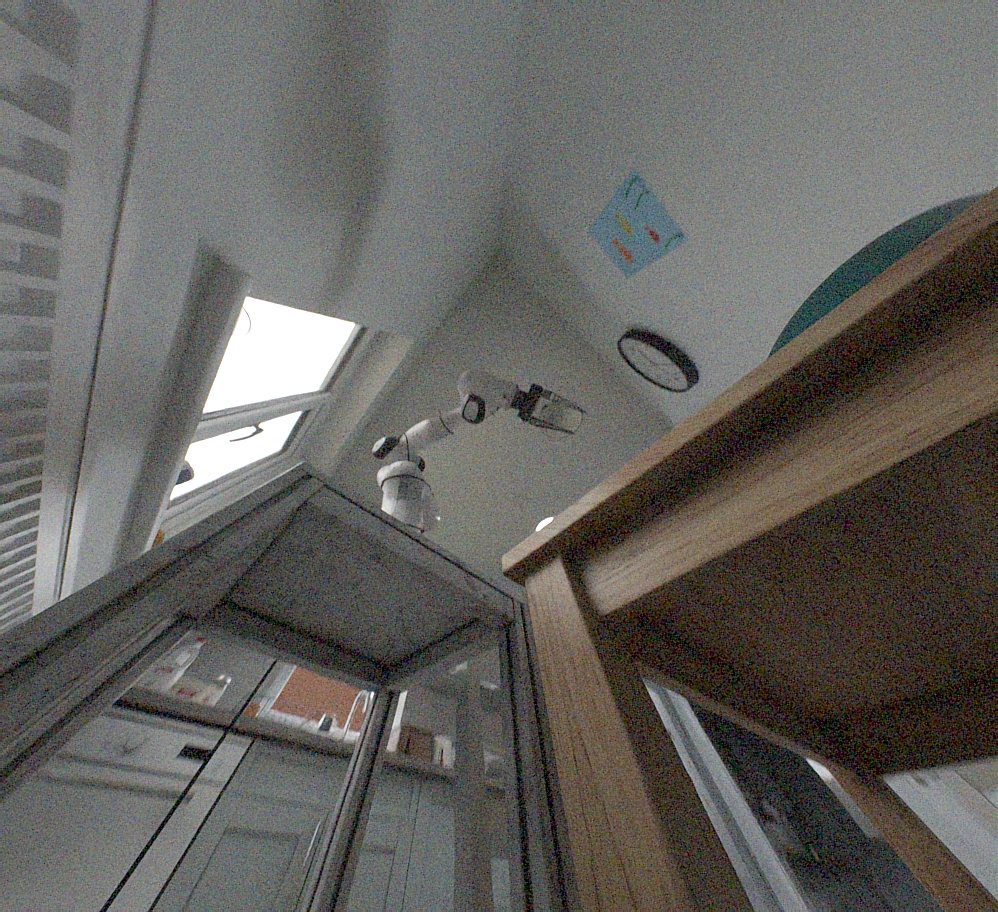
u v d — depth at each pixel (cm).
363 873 92.2
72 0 12.6
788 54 30.7
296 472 29.1
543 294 155.1
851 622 35.7
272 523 23.3
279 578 39.3
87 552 50.1
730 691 35.8
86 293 19.9
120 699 85.6
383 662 51.1
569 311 148.2
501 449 212.3
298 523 34.0
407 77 37.4
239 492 131.5
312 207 39.2
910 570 30.6
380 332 138.3
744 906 11.6
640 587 21.7
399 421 201.8
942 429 14.6
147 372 36.0
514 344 174.8
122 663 31.6
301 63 27.1
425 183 56.9
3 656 11.2
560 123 58.2
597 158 58.9
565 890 19.2
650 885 11.2
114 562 59.1
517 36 49.3
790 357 20.6
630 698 17.7
